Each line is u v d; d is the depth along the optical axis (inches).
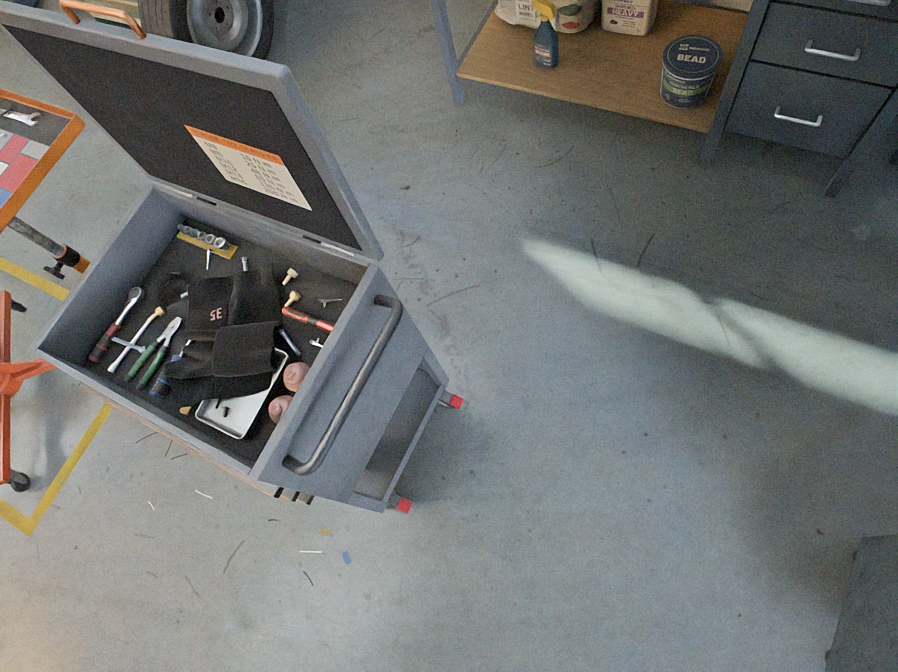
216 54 29.09
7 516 83.18
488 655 64.56
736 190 80.53
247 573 73.34
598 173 85.96
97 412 87.01
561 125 90.65
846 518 62.78
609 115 89.61
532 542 68.24
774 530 63.74
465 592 67.56
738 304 74.31
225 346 47.06
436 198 89.91
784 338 71.53
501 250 84.14
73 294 48.84
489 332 79.59
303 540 73.58
